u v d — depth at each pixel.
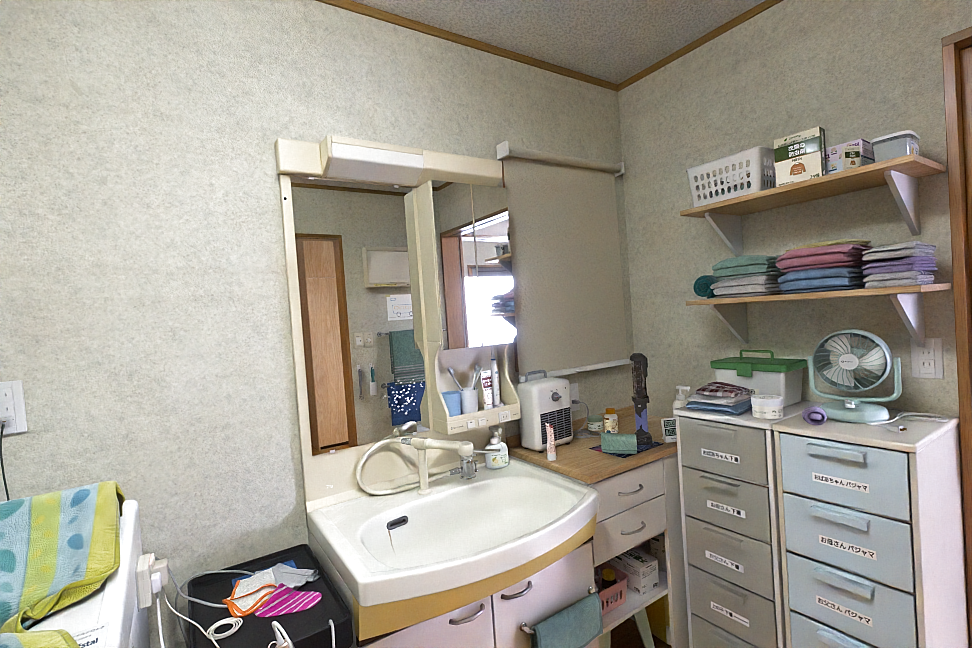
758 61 1.729
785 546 1.403
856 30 1.482
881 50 1.435
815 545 1.329
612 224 2.199
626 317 2.268
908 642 1.169
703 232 1.954
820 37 1.563
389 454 1.560
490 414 1.656
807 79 1.603
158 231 1.244
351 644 1.020
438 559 1.370
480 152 1.817
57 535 0.853
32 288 1.106
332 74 1.507
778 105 1.684
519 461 1.743
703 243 1.957
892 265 1.247
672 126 2.038
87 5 1.172
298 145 1.395
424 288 1.630
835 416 1.375
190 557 1.269
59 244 1.134
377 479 1.536
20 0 1.105
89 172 1.168
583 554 1.446
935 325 1.377
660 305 2.152
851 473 1.244
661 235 2.121
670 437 1.786
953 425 1.303
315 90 1.476
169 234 1.257
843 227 1.548
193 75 1.295
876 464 1.198
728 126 1.837
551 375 1.948
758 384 1.638
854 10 1.483
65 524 0.867
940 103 1.335
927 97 1.357
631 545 1.596
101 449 1.170
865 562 1.233
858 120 1.494
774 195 1.488
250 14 1.377
